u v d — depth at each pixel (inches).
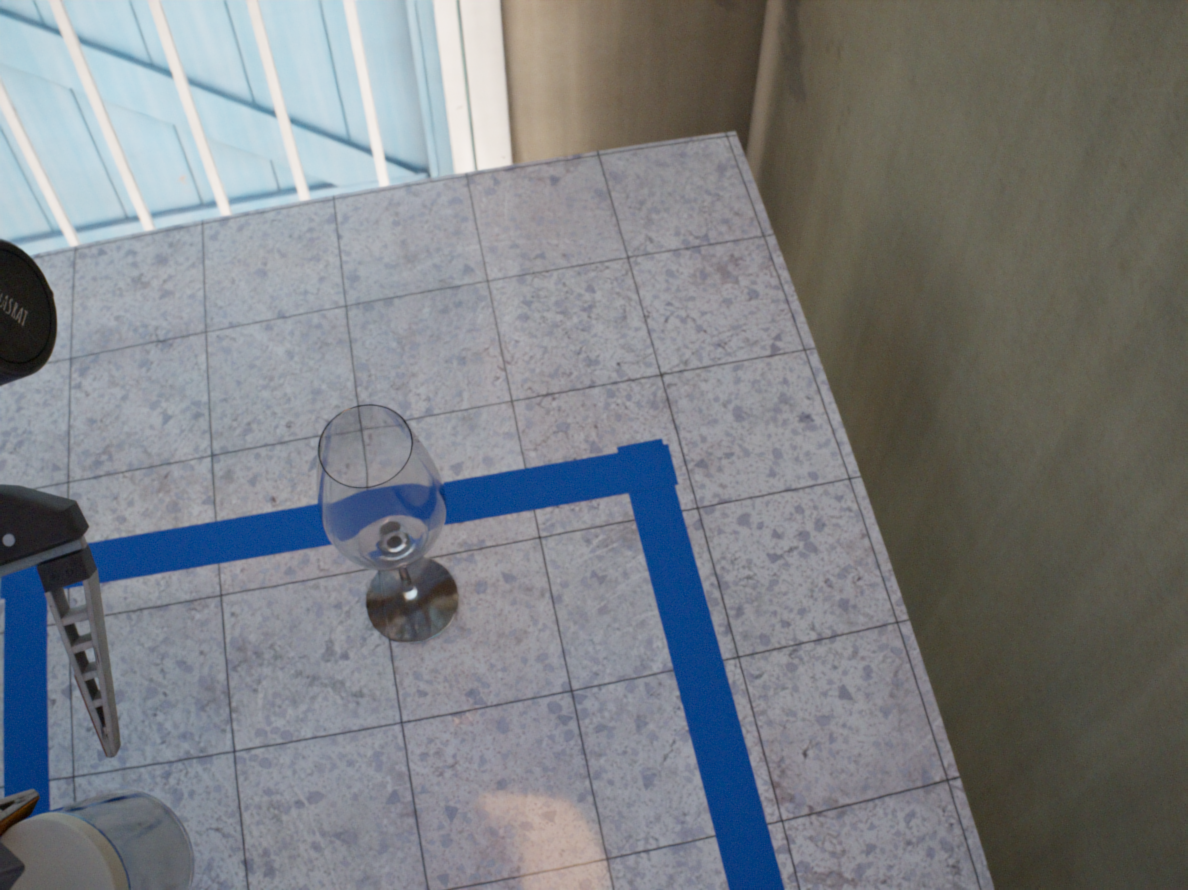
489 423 39.45
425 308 41.71
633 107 61.80
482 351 40.82
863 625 35.93
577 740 34.31
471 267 42.56
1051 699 38.01
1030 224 34.68
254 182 72.50
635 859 32.62
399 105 69.55
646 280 42.23
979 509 42.05
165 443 39.17
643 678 35.21
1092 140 30.20
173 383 40.32
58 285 42.47
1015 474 38.60
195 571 36.92
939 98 39.51
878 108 45.31
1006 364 38.01
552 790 33.60
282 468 38.68
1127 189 28.94
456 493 38.20
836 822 33.04
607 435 39.20
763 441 39.05
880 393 50.85
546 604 36.37
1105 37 28.49
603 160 44.99
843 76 48.52
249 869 32.44
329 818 33.18
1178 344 27.84
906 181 43.88
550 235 43.24
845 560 36.98
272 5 61.65
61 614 20.85
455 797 33.50
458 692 35.03
